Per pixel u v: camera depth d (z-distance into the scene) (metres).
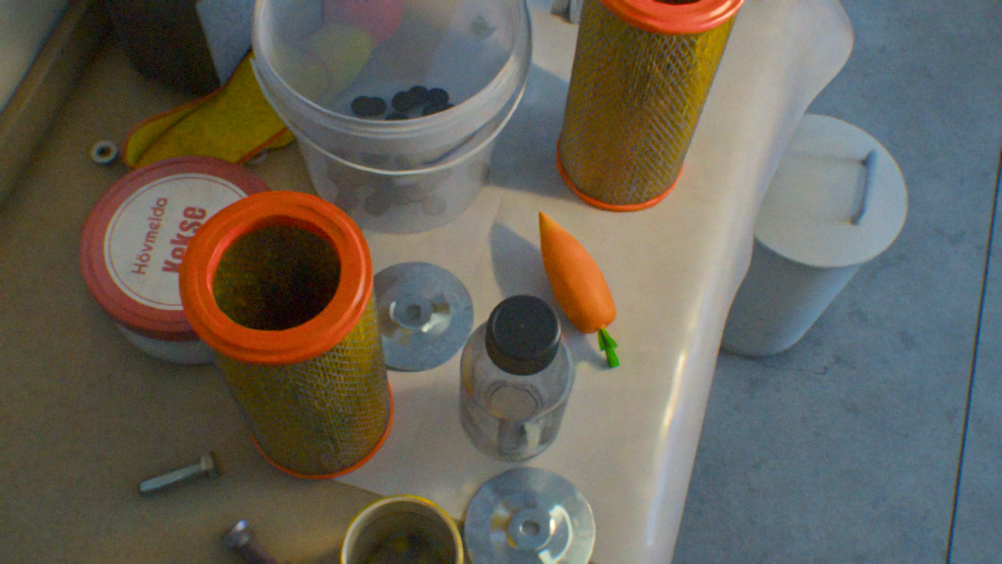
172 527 0.813
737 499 1.756
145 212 0.848
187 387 0.861
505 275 0.913
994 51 2.170
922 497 1.769
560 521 0.819
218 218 0.638
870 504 1.760
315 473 0.825
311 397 0.682
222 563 0.803
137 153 0.935
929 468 1.790
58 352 0.870
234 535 0.790
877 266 1.950
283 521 0.818
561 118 0.984
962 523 1.753
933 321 1.907
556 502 0.827
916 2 2.217
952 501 1.768
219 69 0.933
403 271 0.907
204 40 0.894
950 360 1.876
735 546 1.723
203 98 0.943
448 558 0.803
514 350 0.683
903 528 1.745
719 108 0.993
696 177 0.960
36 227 0.917
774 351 1.843
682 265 0.919
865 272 1.943
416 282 0.902
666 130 0.833
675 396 0.870
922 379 1.858
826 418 1.821
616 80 0.788
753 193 0.984
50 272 0.900
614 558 0.812
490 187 0.950
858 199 1.522
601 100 0.820
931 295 1.929
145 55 0.919
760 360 1.862
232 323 0.612
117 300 0.815
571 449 0.850
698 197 0.950
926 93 2.119
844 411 1.828
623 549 0.815
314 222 0.641
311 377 0.645
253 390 0.659
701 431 1.803
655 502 0.835
